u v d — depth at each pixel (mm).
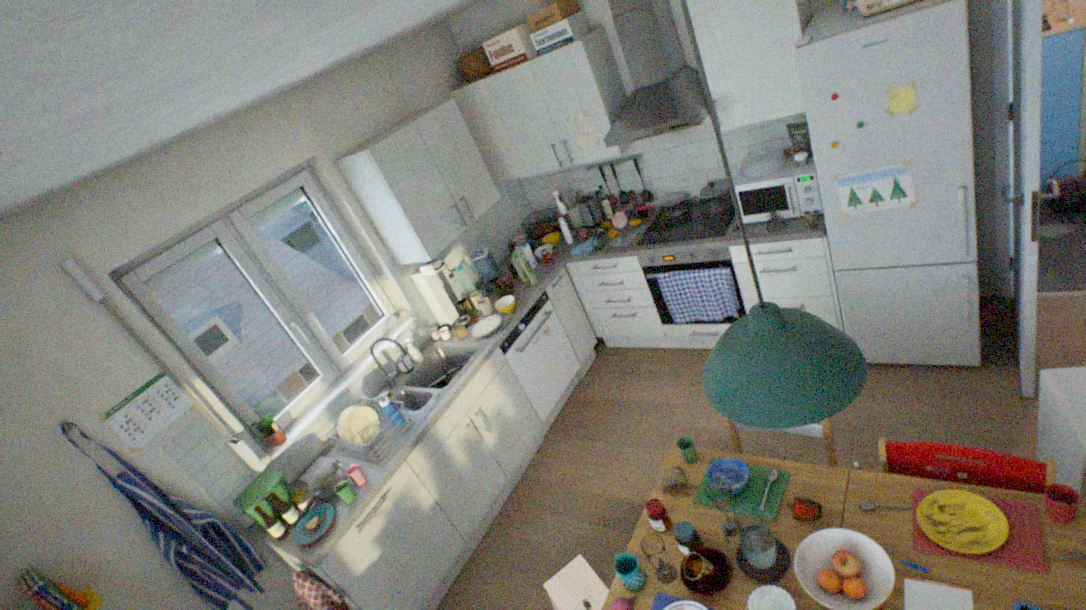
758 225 3124
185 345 2607
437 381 3248
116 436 2301
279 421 2949
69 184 2006
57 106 722
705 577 1658
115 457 2269
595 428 3633
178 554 2460
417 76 3655
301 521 2534
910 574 1516
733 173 3516
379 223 3287
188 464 2509
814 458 2788
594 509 3089
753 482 1951
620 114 3269
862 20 2276
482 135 3953
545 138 3675
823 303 3109
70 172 1614
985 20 2482
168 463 2447
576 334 3986
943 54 2111
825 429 2104
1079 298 2921
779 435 2992
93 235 2264
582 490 3239
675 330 3797
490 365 3267
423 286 3512
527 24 3423
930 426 2671
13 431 2050
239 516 2674
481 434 3187
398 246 3333
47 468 2123
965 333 2719
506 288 3677
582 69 3248
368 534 2574
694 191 3729
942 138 2277
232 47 927
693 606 1663
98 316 2268
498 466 3290
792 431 2217
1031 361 2468
